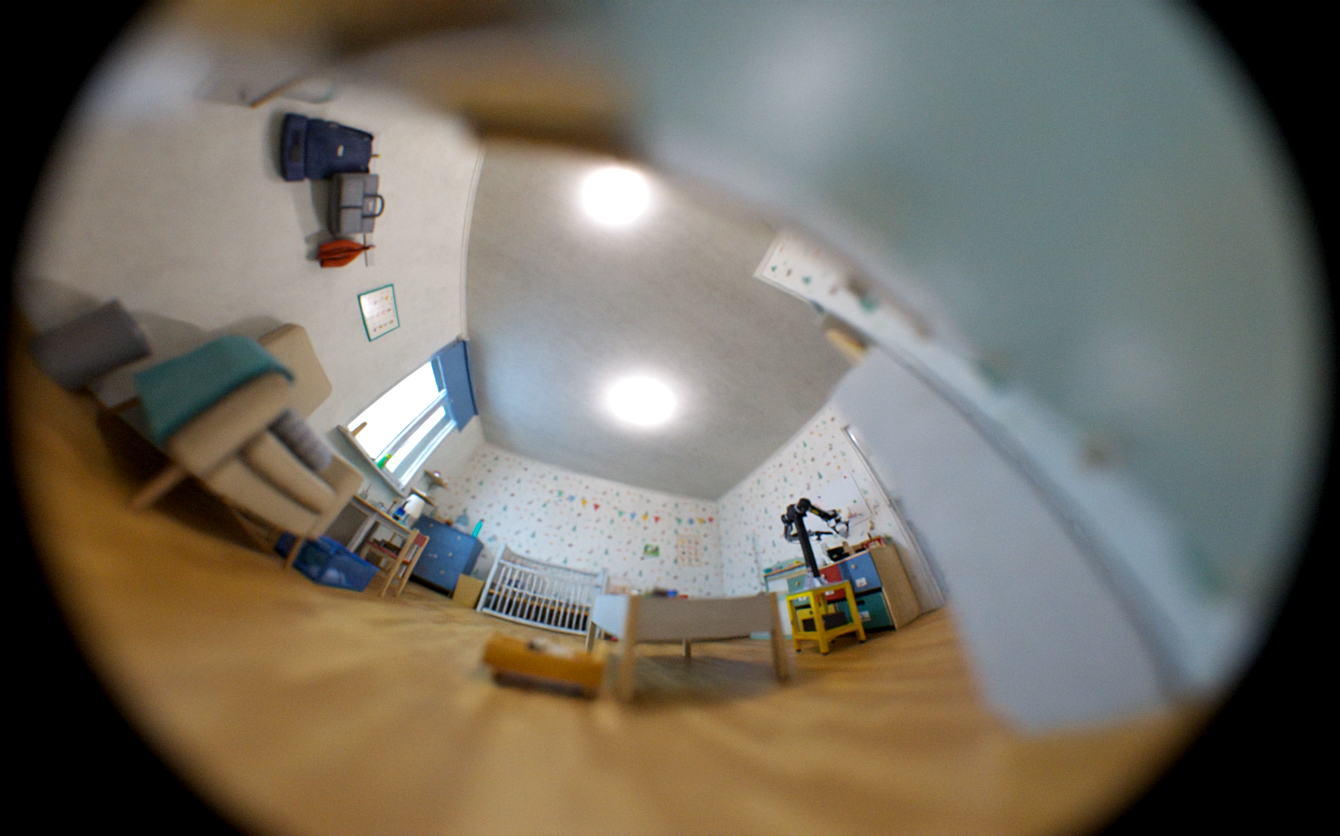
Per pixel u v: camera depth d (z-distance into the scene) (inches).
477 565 75.67
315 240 17.09
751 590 90.86
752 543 110.54
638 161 11.78
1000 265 2.90
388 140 19.44
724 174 8.68
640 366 95.52
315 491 13.07
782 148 4.64
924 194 3.07
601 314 82.95
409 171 29.84
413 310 54.96
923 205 3.46
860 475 74.39
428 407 76.26
